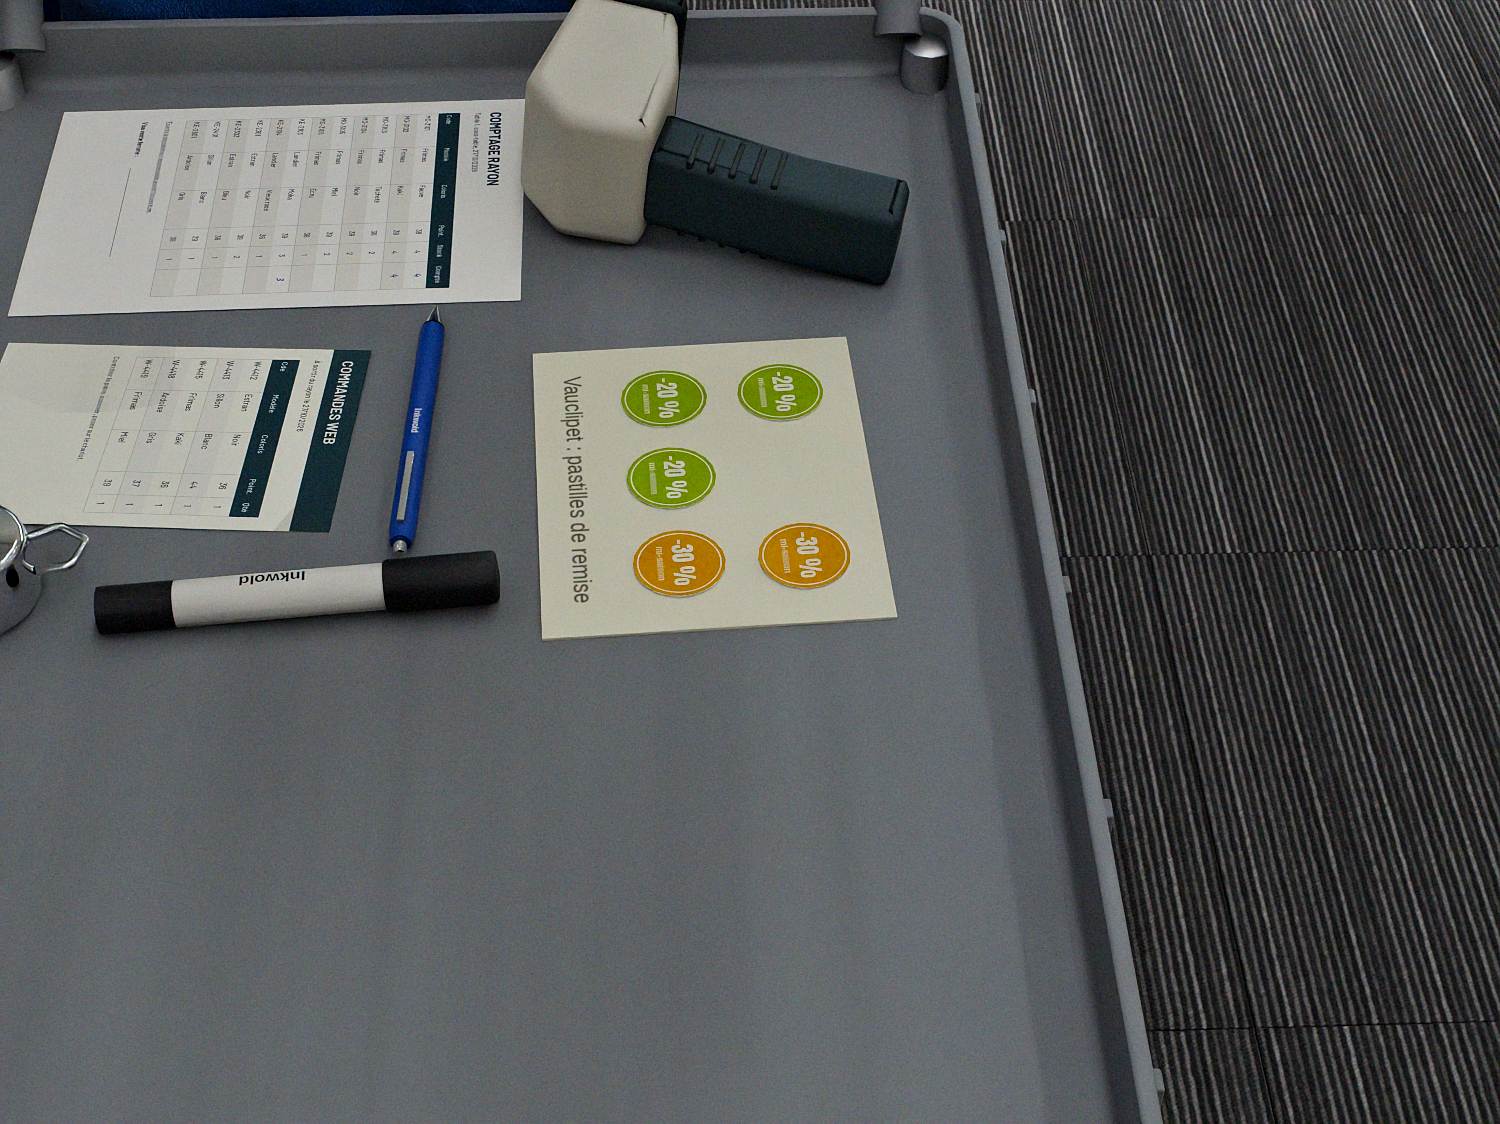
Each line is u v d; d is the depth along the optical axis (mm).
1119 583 2050
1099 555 2075
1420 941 1777
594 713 798
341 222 996
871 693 805
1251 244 2399
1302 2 2731
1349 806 1871
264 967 724
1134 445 2179
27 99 1063
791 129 1047
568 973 722
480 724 795
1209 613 2024
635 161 947
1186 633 2007
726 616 829
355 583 819
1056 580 802
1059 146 2523
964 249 982
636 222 971
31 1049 702
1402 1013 1731
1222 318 2313
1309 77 2618
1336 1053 1706
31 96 1065
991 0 2734
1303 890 1812
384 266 974
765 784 776
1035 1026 708
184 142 1038
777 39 1068
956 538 859
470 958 726
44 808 769
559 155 951
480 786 775
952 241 988
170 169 1023
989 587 841
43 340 941
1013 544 856
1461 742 1919
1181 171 2490
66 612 832
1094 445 2179
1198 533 2095
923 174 1022
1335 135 2538
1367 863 1830
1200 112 2569
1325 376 2250
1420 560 2071
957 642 822
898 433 901
